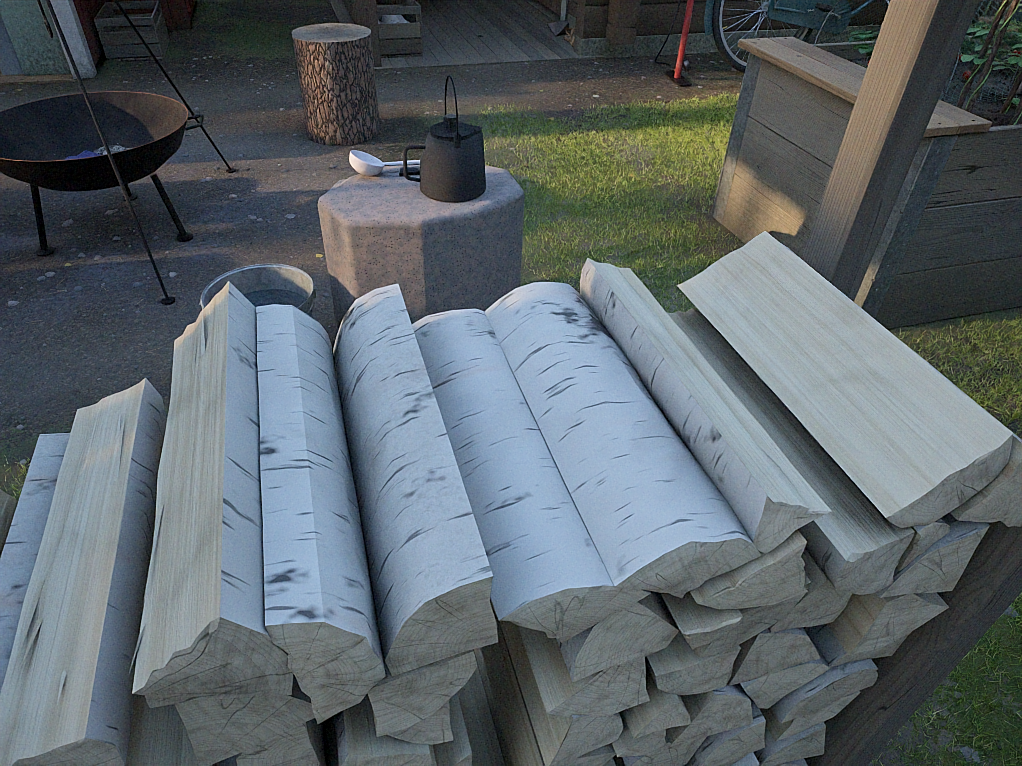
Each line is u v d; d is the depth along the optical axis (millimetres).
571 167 2887
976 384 1860
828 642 629
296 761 448
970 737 1131
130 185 2675
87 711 367
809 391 545
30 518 519
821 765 825
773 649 558
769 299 616
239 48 4189
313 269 2230
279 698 389
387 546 409
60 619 421
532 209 2604
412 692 418
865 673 641
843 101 1886
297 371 496
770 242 655
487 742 906
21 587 475
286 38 4400
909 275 1923
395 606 384
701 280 671
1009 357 1952
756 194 2322
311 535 385
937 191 1750
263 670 359
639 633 470
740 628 508
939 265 1930
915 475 469
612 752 595
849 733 764
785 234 2212
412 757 470
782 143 2153
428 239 1647
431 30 4632
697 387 496
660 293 2175
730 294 642
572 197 2698
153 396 576
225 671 349
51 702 380
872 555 476
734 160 2404
